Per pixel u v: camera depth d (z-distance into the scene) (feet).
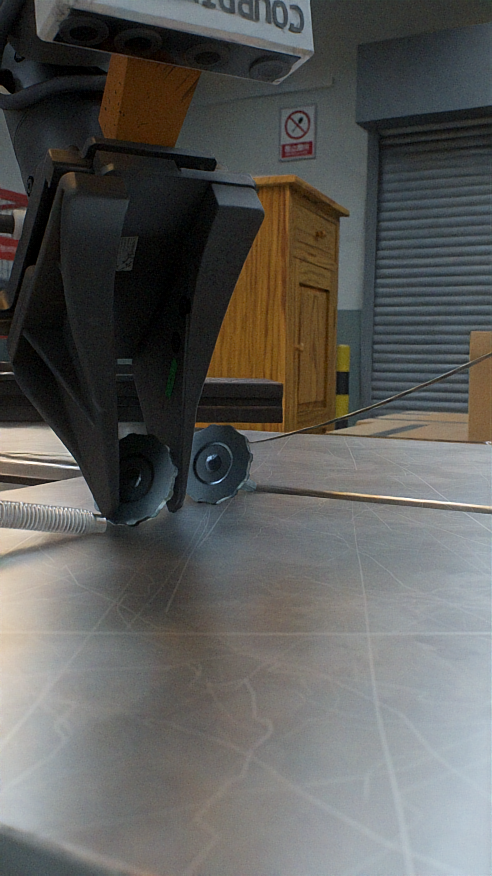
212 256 0.983
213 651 0.596
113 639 0.618
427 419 8.126
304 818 0.382
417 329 20.136
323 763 0.434
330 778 0.418
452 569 0.839
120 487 1.044
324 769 0.427
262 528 1.027
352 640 0.623
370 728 0.475
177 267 1.043
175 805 0.391
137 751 0.444
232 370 7.348
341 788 0.409
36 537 0.958
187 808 0.389
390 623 0.665
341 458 1.756
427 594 0.748
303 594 0.743
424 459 1.759
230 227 0.966
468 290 19.490
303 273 7.490
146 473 1.035
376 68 19.016
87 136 1.040
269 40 0.882
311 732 0.469
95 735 0.462
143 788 0.406
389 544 0.948
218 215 0.946
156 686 0.531
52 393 1.091
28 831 0.369
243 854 0.353
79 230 0.887
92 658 0.579
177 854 0.353
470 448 1.992
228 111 22.161
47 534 0.975
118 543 0.934
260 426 7.293
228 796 0.400
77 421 1.056
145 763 0.431
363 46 19.113
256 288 7.191
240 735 0.464
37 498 1.217
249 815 0.383
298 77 21.156
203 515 1.105
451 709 0.503
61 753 0.440
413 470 1.583
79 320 0.939
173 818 0.380
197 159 0.975
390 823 0.378
